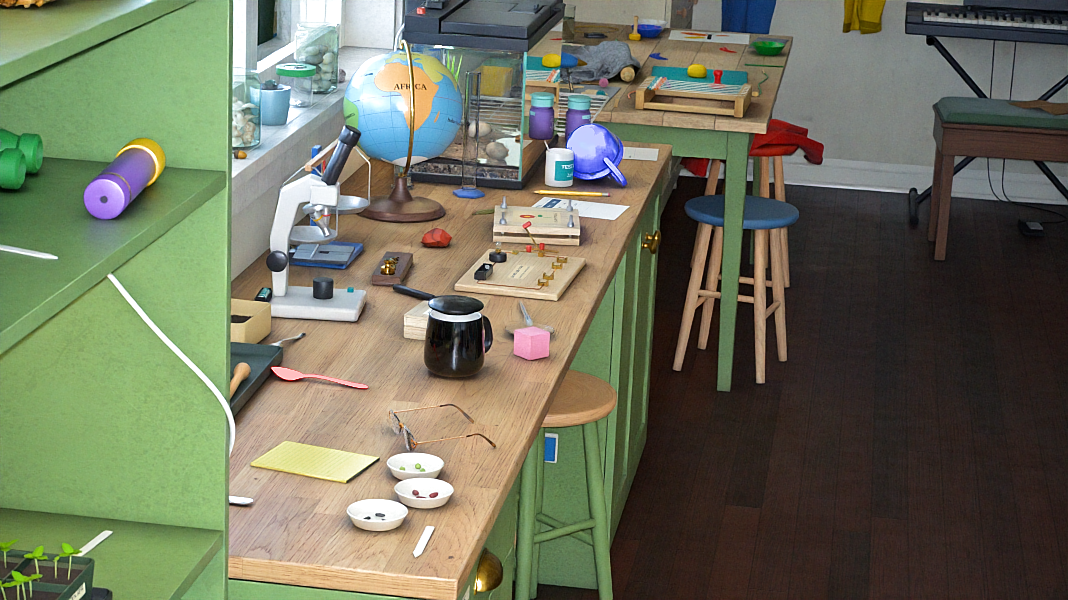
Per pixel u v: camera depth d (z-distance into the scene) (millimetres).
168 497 2537
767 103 5932
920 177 8339
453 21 4478
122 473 2538
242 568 2621
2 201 2244
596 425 4249
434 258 3983
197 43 2390
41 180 2341
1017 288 7079
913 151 8330
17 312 1871
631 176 4711
